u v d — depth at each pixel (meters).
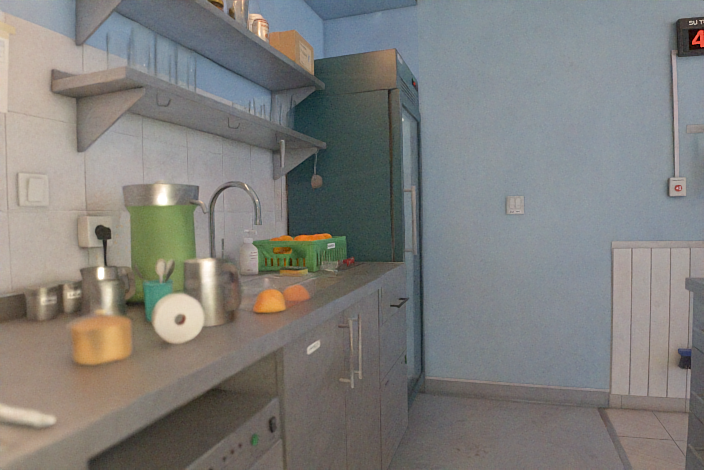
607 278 2.497
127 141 1.397
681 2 2.310
